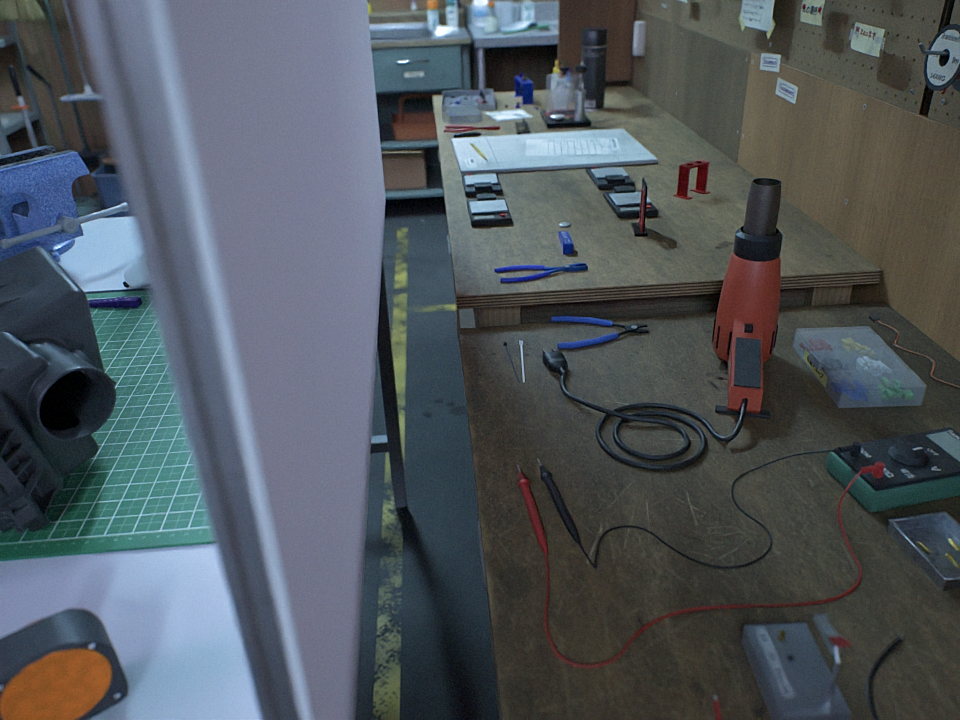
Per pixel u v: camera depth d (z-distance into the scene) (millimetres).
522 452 849
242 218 319
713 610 647
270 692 387
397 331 2800
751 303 947
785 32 1400
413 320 2874
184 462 824
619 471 814
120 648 616
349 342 699
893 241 1113
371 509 1949
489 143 1836
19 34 3833
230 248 296
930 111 1012
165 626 634
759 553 703
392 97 4079
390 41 3460
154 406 924
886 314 1107
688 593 664
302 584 393
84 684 544
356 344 763
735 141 1659
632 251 1240
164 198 270
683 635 626
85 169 1294
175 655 608
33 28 3825
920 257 1053
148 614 645
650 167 1651
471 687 1485
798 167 1384
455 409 2337
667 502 768
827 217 1294
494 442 867
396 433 1817
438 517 1914
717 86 1740
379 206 1348
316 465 464
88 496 779
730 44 1654
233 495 331
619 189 1457
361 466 727
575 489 790
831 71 1251
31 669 515
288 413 388
